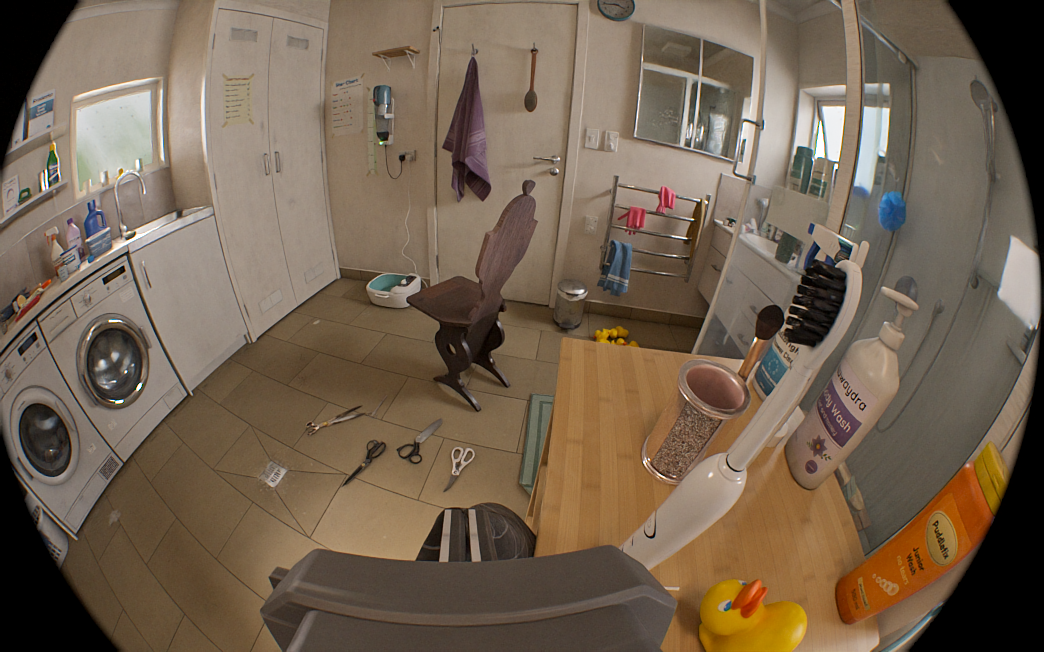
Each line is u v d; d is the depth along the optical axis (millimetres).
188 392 1066
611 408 362
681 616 140
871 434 617
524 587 58
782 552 164
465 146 1655
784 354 328
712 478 88
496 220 1979
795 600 111
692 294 1948
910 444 387
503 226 926
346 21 1414
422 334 1814
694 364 263
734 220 1596
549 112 1603
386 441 1135
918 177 413
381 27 1436
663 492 256
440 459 1095
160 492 558
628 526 227
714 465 91
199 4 531
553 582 59
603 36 1316
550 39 1384
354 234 2211
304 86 1493
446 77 1583
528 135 1690
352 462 1019
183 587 304
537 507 526
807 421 249
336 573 53
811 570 131
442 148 1809
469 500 953
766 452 281
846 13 155
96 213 506
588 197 1799
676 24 1174
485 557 84
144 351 757
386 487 953
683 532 97
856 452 670
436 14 1364
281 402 1205
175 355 960
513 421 1297
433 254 2158
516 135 1702
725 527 208
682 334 1972
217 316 1251
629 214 1664
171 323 936
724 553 184
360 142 1856
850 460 689
